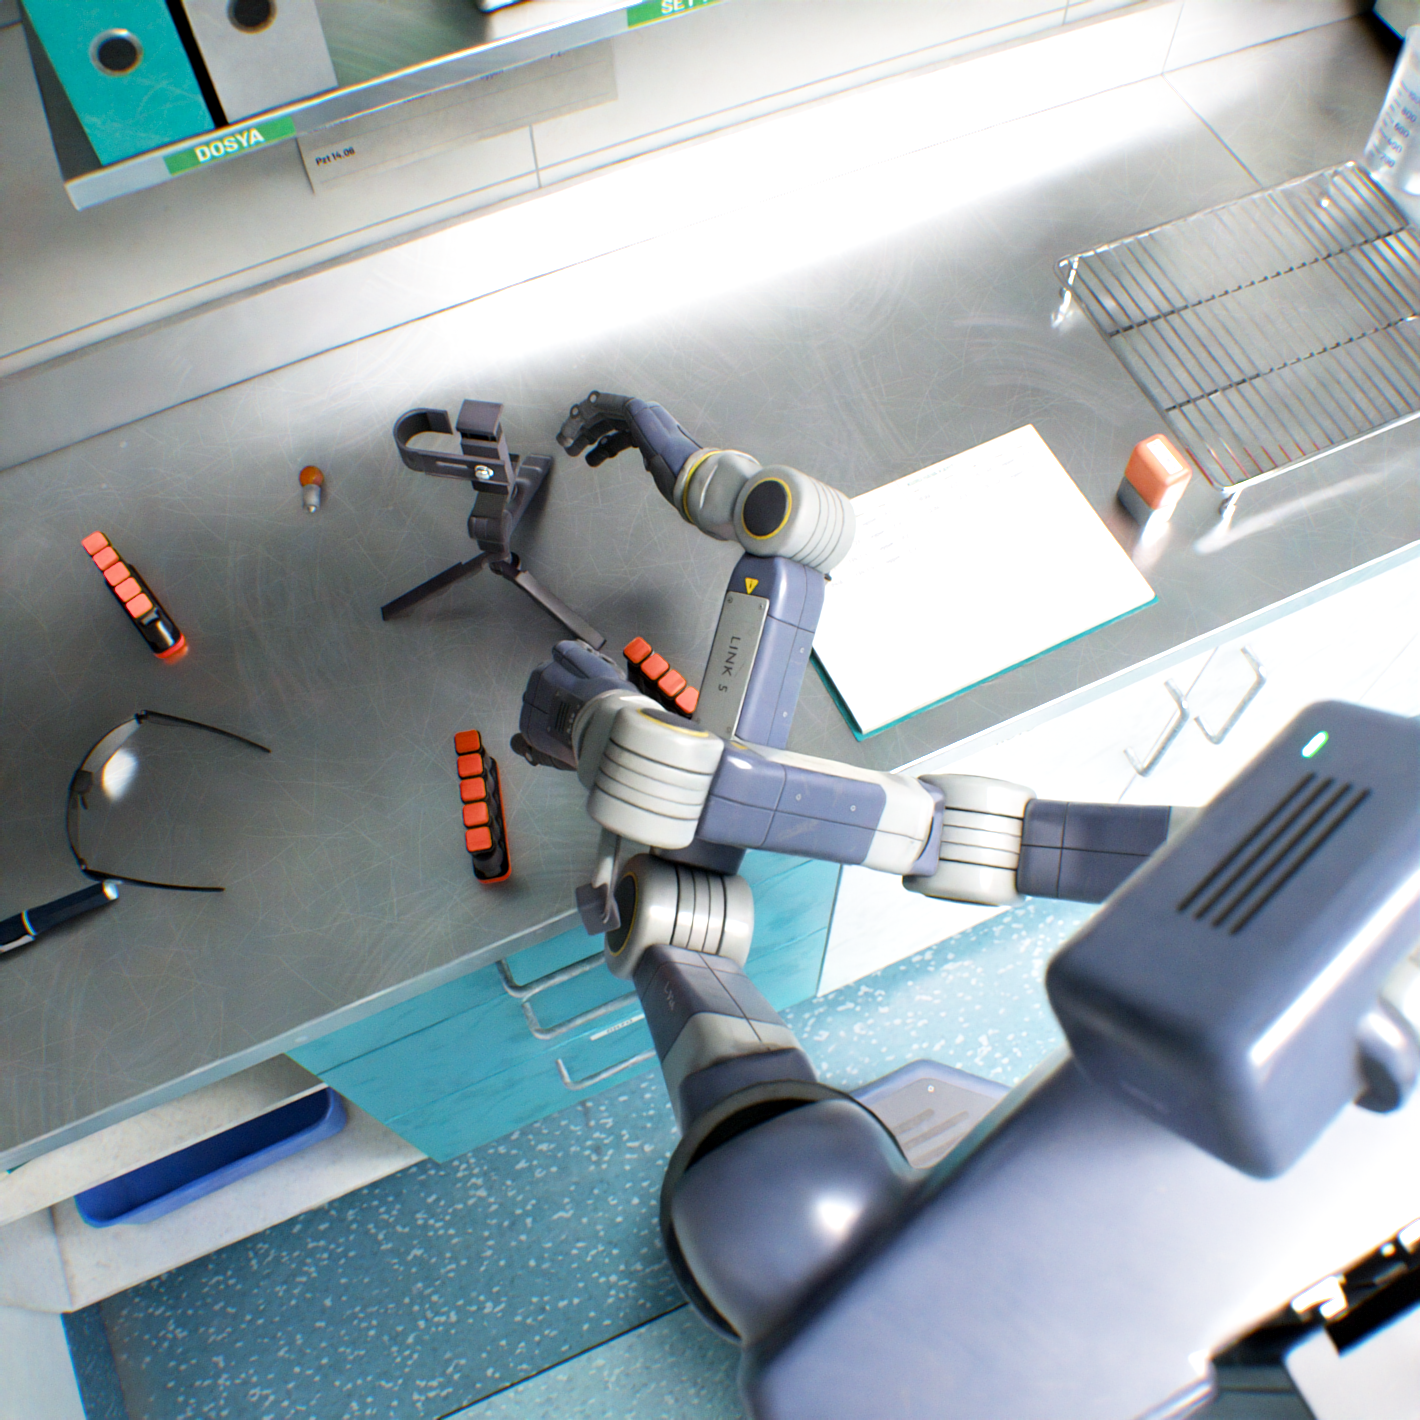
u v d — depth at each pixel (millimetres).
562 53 1187
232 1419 1719
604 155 1310
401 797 1134
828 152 1413
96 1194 1649
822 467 1279
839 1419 549
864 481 1272
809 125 1369
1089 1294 570
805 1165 614
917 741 1153
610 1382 1741
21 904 1093
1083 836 910
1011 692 1173
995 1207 586
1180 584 1220
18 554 1245
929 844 931
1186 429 1297
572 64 1201
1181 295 1305
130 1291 1788
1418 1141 596
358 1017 1082
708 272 1389
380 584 1226
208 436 1302
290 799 1134
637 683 1144
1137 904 491
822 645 1182
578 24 826
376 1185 1852
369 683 1181
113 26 703
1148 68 1507
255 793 1136
